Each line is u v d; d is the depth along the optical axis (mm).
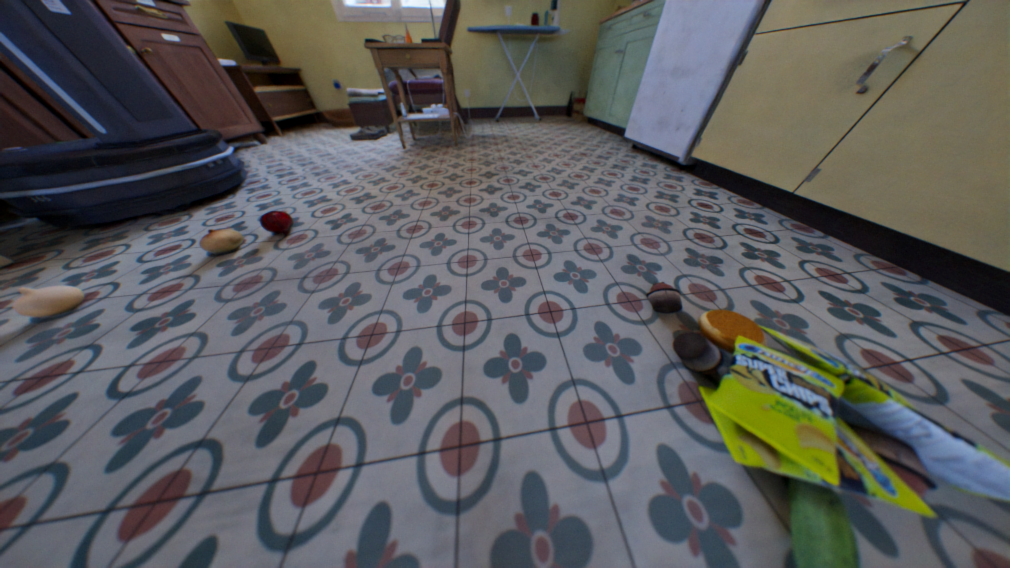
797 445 252
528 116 2961
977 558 232
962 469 241
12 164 603
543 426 324
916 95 515
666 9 1136
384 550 238
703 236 709
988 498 266
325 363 397
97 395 355
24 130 815
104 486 274
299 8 2064
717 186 1033
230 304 503
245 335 441
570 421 329
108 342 429
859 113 595
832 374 308
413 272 584
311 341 430
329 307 495
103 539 242
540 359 402
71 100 651
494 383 370
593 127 2285
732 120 896
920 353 407
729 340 382
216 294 526
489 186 1049
